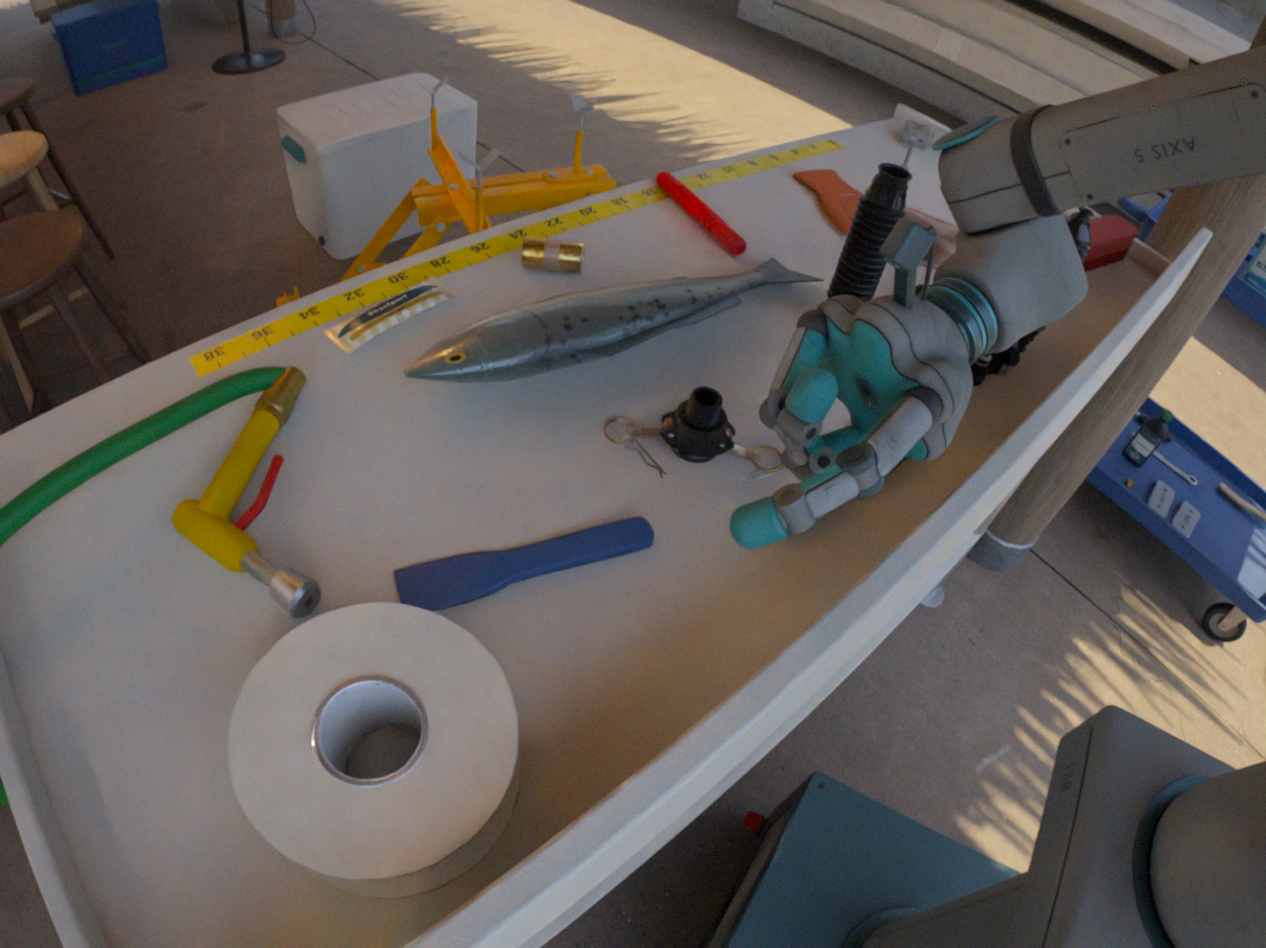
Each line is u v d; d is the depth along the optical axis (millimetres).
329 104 2094
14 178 1298
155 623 449
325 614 405
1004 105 3769
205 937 331
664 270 790
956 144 446
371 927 354
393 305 677
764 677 369
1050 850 455
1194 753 470
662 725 459
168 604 460
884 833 994
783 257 842
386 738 428
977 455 663
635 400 650
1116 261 1004
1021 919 435
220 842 367
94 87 3081
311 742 355
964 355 436
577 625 499
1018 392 739
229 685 432
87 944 291
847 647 437
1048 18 2953
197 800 380
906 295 401
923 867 963
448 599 493
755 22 4704
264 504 509
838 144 1108
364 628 403
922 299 424
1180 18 2229
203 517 479
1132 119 327
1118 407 1303
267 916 346
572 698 464
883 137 1167
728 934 917
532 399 635
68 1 2958
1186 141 307
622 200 883
